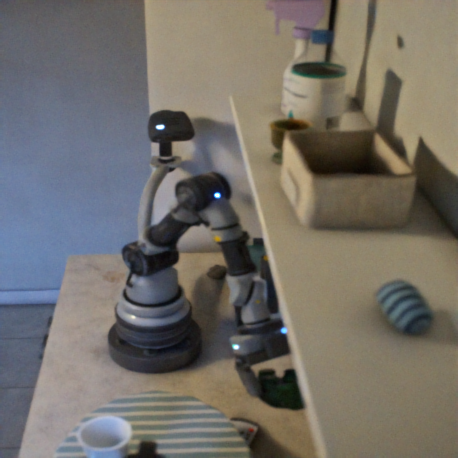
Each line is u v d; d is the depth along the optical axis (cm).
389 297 68.9
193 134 148.5
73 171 260.9
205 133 163.3
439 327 70.0
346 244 84.7
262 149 111.6
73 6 224.0
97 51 233.5
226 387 135.2
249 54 152.2
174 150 165.5
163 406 116.1
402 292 68.6
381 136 96.1
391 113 112.1
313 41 103.7
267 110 128.7
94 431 102.7
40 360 265.2
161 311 132.3
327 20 148.7
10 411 240.8
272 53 152.4
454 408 59.7
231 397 132.8
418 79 99.4
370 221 88.1
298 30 117.9
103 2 223.8
